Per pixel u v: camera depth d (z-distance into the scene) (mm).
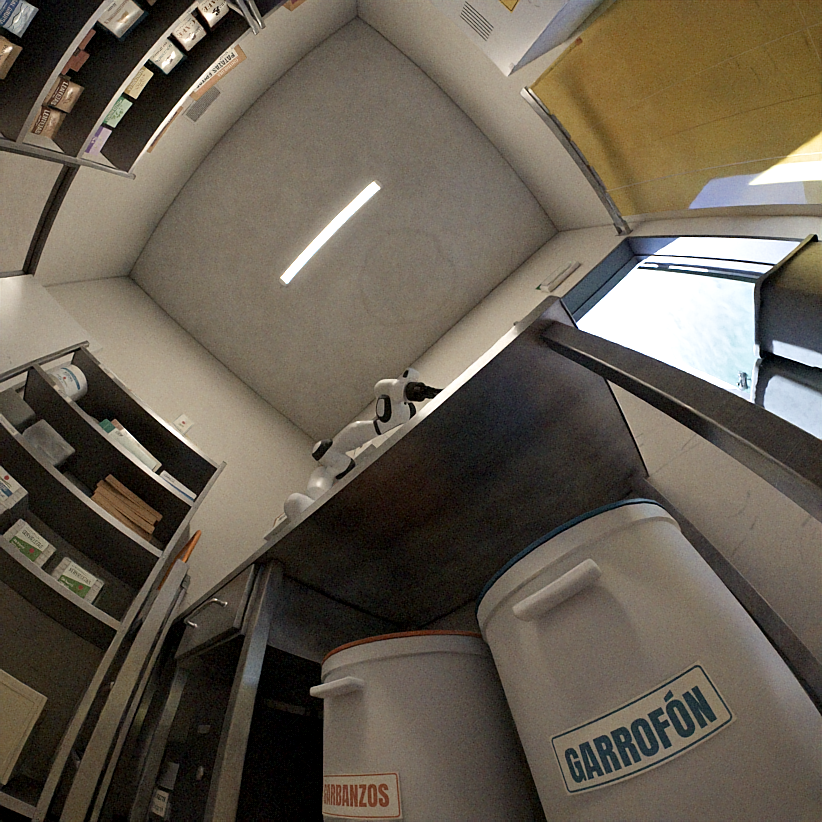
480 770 224
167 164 1677
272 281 2550
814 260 408
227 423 2338
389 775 220
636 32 578
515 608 263
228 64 996
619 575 242
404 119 2043
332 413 3155
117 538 837
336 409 3140
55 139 635
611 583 241
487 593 348
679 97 692
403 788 204
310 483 1227
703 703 113
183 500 1134
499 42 808
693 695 122
